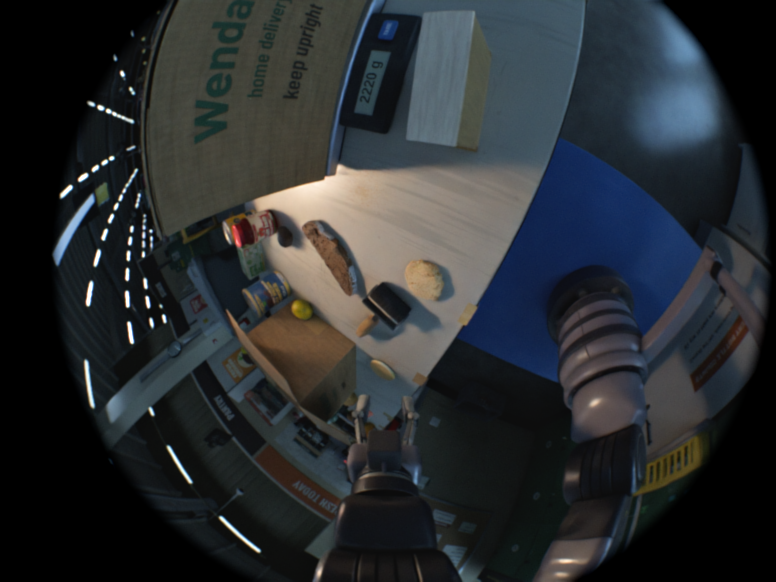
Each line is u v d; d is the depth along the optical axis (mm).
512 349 490
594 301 262
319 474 3152
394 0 136
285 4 66
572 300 322
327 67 170
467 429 1558
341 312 499
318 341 513
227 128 121
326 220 379
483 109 183
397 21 140
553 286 374
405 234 311
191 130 87
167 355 1650
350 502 57
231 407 3612
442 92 125
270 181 203
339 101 217
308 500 2370
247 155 158
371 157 279
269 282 543
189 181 110
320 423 387
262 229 430
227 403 3637
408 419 174
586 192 273
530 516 556
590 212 282
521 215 224
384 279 374
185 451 1573
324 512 2203
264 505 1708
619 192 236
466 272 292
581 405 170
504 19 112
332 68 176
